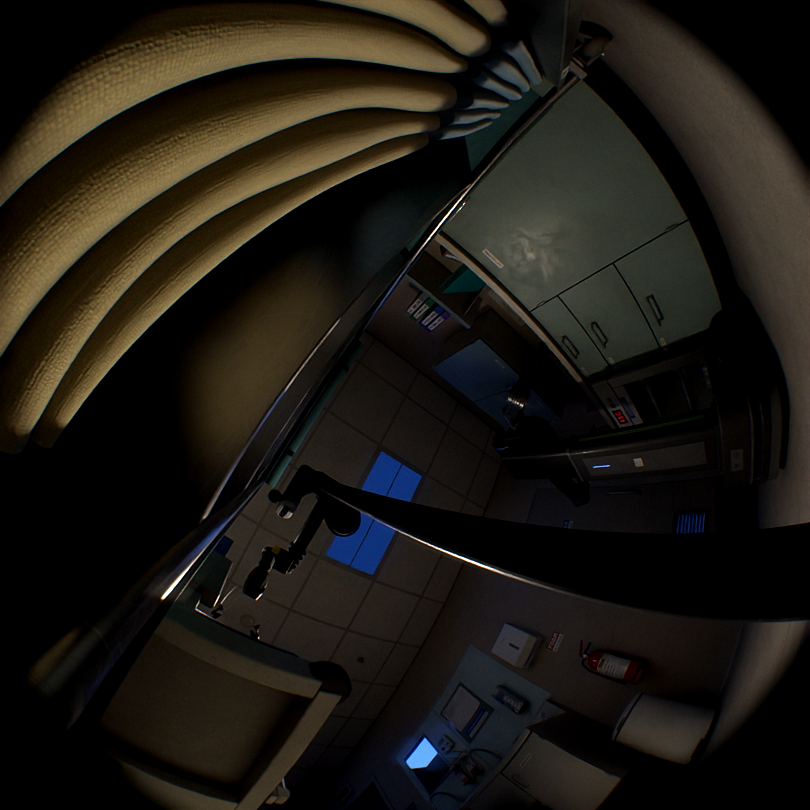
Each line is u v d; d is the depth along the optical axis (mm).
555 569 117
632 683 609
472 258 975
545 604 1603
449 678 1686
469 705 1323
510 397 1112
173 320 217
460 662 1754
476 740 998
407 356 2852
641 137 327
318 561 2074
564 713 753
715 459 482
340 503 905
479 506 2924
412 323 2380
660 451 649
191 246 83
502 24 63
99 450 182
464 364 1984
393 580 2310
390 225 377
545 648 1318
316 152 96
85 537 79
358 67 71
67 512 78
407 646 2162
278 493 831
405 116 138
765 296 225
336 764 1286
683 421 572
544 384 1914
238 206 96
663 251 525
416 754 1119
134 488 191
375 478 2487
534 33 71
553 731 578
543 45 87
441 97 129
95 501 115
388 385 2766
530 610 1670
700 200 338
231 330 246
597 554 102
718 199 241
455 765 838
